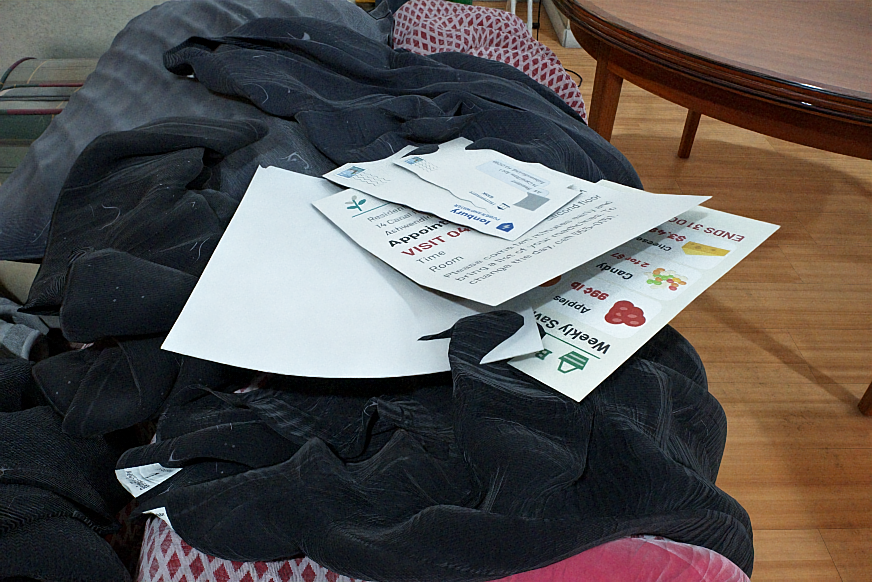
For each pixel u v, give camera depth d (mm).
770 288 1809
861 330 1682
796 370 1565
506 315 446
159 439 467
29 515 374
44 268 573
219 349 423
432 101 718
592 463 403
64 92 1003
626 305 455
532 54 944
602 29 1262
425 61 813
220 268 500
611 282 479
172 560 388
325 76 784
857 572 1167
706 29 1221
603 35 1266
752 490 1303
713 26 1237
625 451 393
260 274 509
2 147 967
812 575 1163
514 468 373
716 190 2217
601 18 1258
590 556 367
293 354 437
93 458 481
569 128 730
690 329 1672
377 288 516
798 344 1636
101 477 479
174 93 785
